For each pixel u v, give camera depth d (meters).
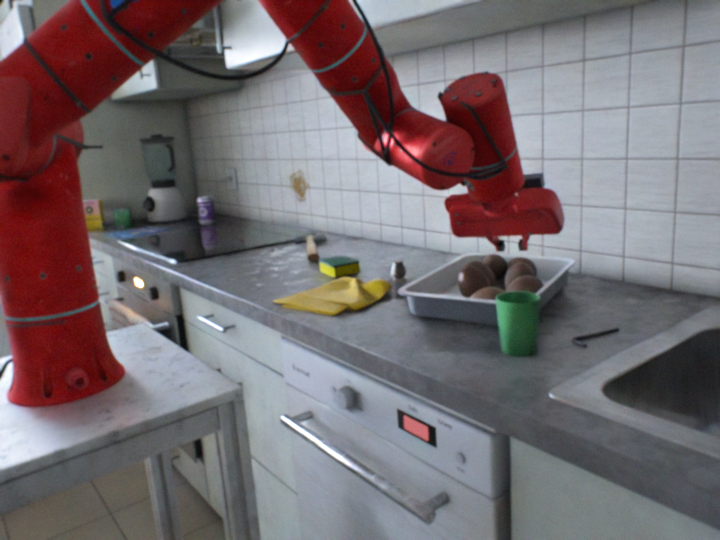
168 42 0.726
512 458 0.799
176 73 2.231
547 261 1.274
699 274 1.119
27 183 0.798
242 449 0.851
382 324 1.076
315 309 1.172
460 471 0.864
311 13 0.794
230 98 2.490
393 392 0.962
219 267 1.641
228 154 2.607
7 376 0.933
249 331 1.396
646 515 0.654
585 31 1.205
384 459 1.024
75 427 0.748
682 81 1.078
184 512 2.067
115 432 0.734
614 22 1.155
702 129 1.067
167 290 1.742
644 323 0.993
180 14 0.697
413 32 1.274
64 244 0.808
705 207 1.088
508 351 0.894
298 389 1.235
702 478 0.569
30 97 0.691
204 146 2.792
